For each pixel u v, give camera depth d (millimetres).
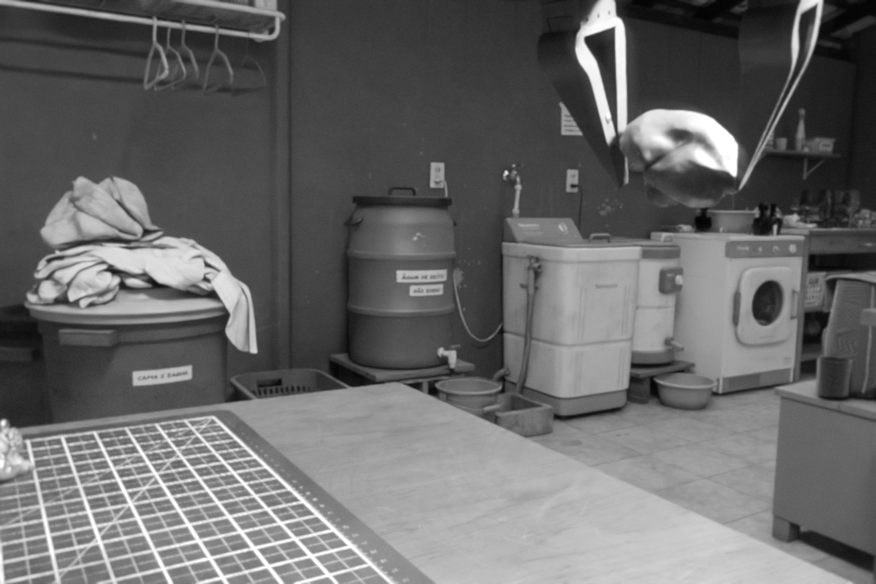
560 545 455
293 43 3142
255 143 3104
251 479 546
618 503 522
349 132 3318
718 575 422
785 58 282
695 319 4059
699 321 4036
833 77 5141
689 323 4097
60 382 1929
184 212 2985
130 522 470
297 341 3296
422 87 3484
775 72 289
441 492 535
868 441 2007
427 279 3038
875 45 5153
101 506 493
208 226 3040
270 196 3161
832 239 4374
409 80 3445
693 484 2691
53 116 2709
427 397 797
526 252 3526
